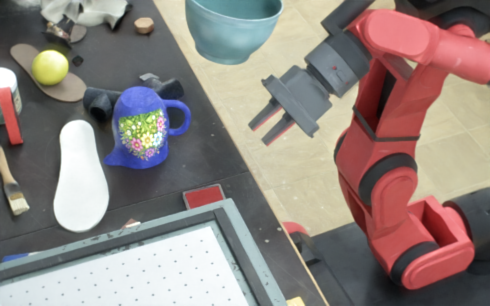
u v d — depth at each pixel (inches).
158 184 57.83
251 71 124.77
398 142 70.22
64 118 63.38
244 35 52.88
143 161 58.62
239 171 58.54
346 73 53.08
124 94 57.37
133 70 67.54
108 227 54.99
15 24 73.28
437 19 63.80
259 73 124.35
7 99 58.16
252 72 124.59
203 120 62.68
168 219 47.77
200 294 43.42
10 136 60.07
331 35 53.85
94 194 57.00
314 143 112.66
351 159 72.34
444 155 110.16
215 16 52.02
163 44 70.08
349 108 117.83
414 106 67.35
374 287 85.95
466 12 64.30
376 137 68.78
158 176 58.41
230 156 59.70
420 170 108.22
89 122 62.93
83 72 67.59
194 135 61.47
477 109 116.94
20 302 43.25
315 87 53.52
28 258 45.84
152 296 43.40
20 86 66.54
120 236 46.58
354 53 52.86
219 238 46.60
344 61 52.87
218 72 124.84
